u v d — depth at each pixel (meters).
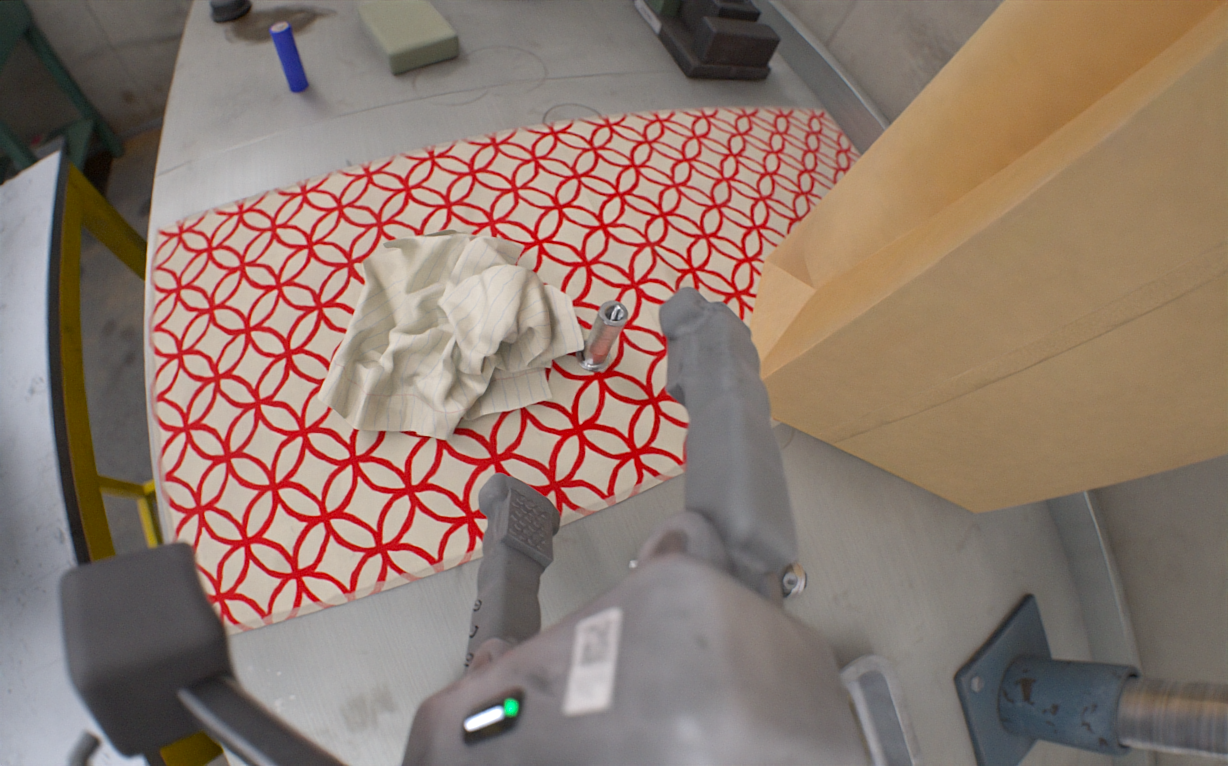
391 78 0.357
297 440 0.247
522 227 0.325
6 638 0.147
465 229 0.315
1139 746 0.153
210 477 0.228
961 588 0.300
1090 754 0.267
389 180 0.318
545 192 0.339
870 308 0.187
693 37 0.429
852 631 0.274
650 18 0.443
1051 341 0.151
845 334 0.209
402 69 0.355
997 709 0.260
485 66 0.382
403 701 0.214
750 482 0.082
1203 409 0.128
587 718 0.052
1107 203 0.096
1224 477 0.196
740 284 0.346
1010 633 0.285
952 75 0.159
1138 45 0.084
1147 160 0.078
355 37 0.371
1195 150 0.066
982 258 0.138
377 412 0.250
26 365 0.202
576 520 0.267
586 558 0.260
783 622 0.066
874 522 0.304
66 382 0.224
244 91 0.326
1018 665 0.267
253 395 0.249
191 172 0.290
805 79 0.476
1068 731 0.199
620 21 0.450
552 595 0.250
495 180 0.335
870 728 0.247
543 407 0.284
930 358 0.196
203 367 0.247
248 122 0.315
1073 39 0.102
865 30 0.396
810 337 0.236
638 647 0.054
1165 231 0.089
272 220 0.289
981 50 0.140
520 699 0.064
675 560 0.064
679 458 0.290
